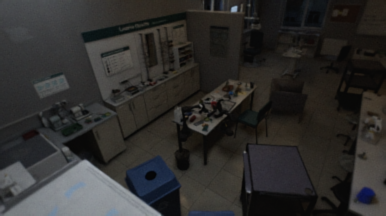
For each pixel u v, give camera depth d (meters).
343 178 3.177
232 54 4.732
